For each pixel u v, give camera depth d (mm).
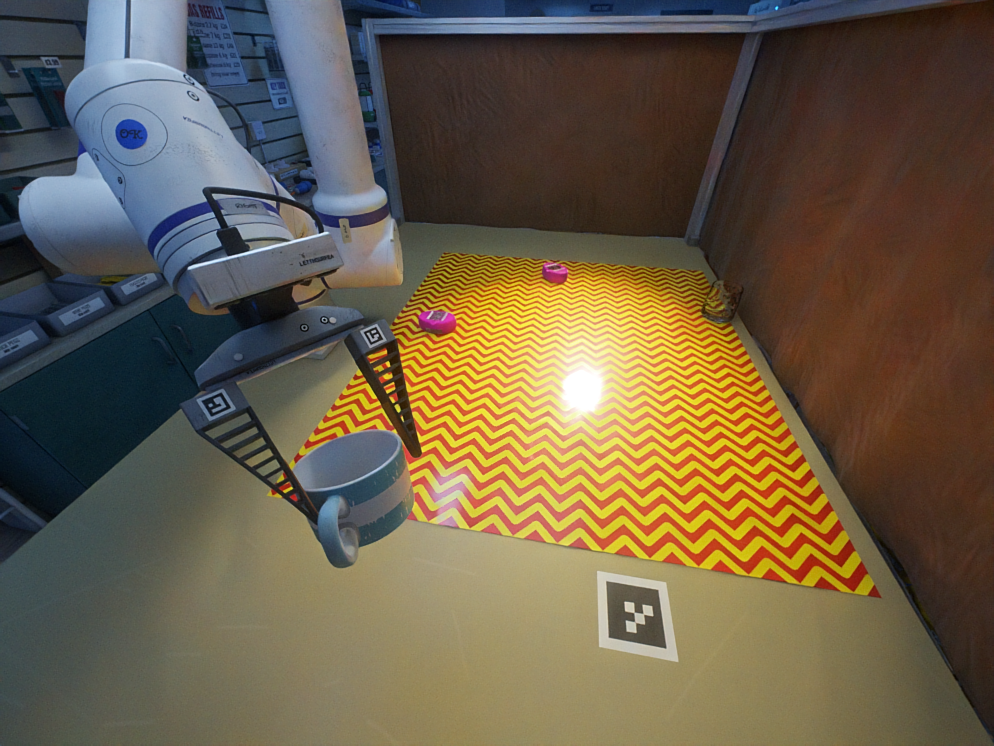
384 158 1609
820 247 846
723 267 1320
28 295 1276
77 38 1455
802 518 645
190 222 280
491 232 1699
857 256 728
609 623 525
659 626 522
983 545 479
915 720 449
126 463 728
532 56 1369
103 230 387
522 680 477
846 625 524
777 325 975
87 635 512
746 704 460
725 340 1051
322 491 320
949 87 583
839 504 667
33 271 1427
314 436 780
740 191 1255
